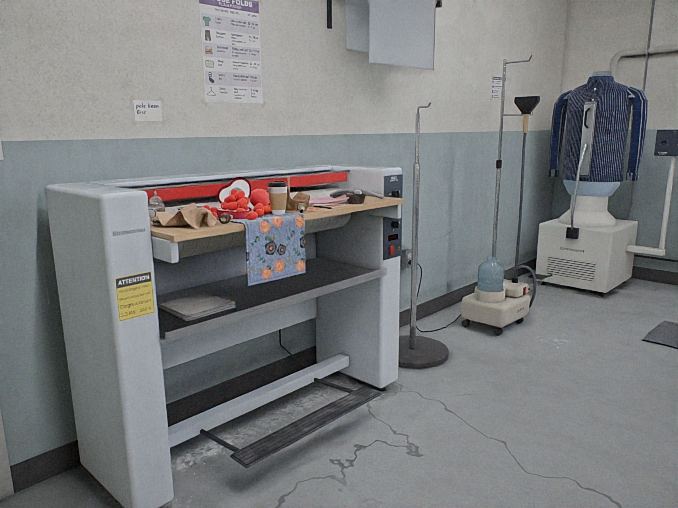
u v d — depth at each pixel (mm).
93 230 1529
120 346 1564
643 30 4142
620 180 3968
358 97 2847
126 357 1581
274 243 1749
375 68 2908
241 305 1948
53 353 1921
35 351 1877
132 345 1589
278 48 2428
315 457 2078
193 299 1976
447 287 3779
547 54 4347
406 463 2034
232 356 2503
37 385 1898
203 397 2415
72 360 1843
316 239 2656
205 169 2252
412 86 3161
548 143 4611
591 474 1959
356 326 2565
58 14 1771
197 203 2030
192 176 2016
